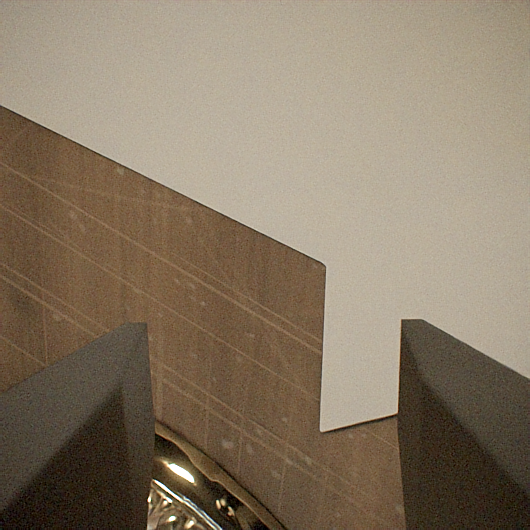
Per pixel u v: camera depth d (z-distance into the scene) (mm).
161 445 233
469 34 149
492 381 85
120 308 225
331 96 167
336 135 170
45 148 213
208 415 226
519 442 73
